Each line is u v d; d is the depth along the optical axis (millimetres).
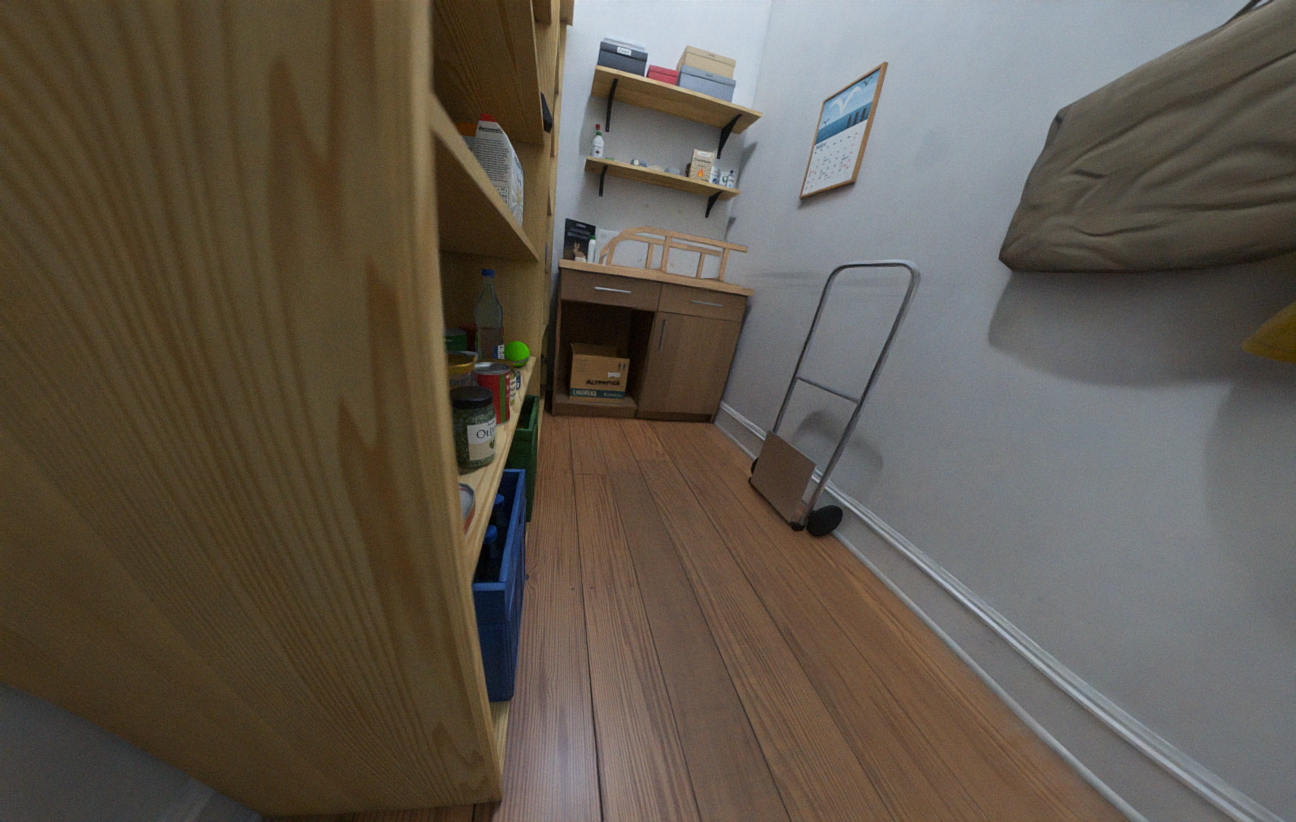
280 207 94
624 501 1136
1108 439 471
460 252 929
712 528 1049
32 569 136
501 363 569
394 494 150
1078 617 487
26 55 69
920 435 829
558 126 1555
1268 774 360
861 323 1031
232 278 100
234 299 103
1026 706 530
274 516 145
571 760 464
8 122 73
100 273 91
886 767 467
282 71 79
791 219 1377
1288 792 355
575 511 1053
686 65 1386
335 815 362
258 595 166
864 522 968
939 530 761
